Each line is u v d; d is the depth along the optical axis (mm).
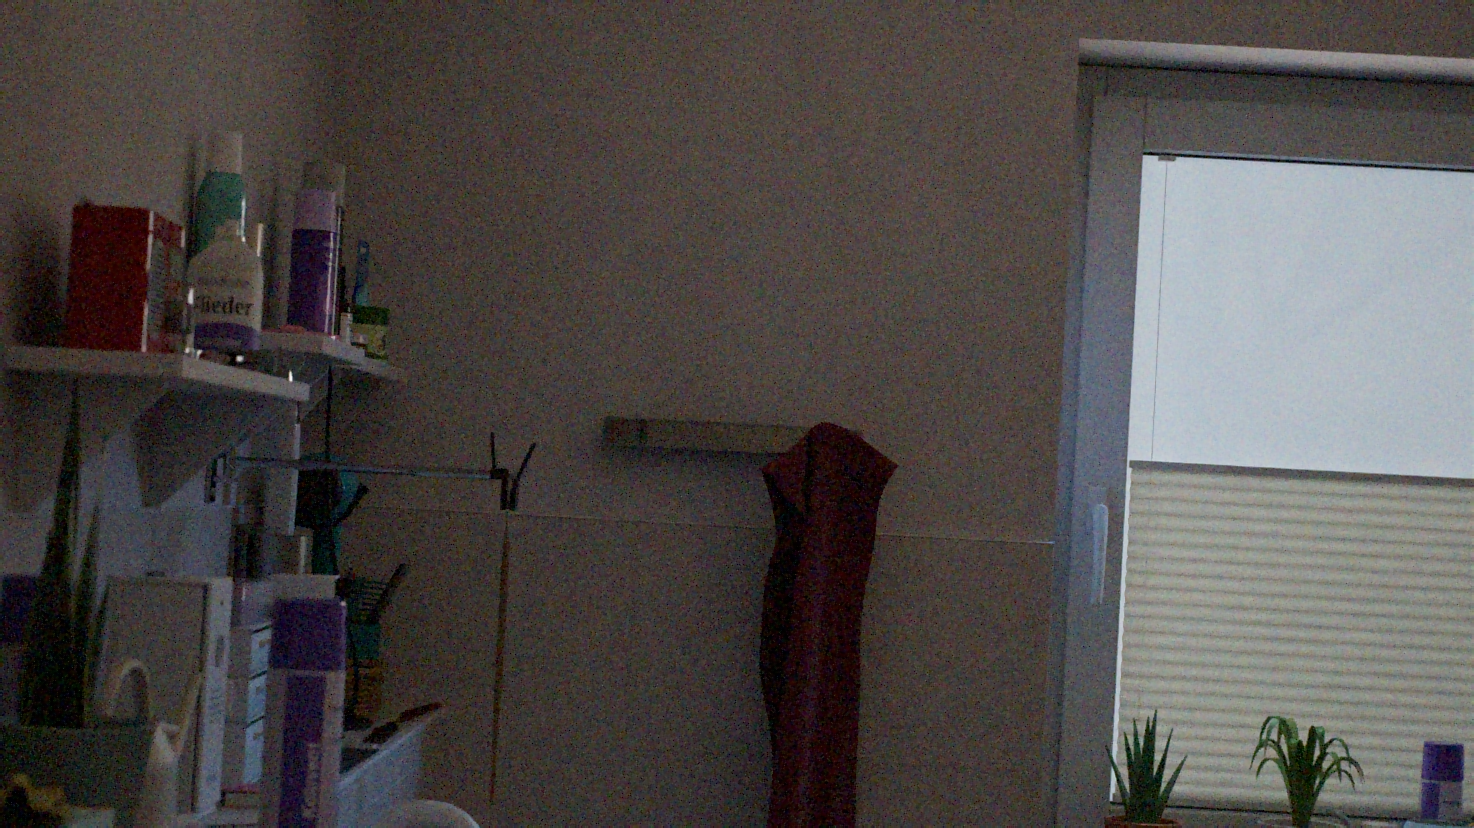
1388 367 3946
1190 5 3731
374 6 3737
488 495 3718
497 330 3724
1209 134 3918
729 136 3729
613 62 3733
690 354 3722
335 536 3342
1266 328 3948
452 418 3721
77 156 2353
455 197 3729
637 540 3706
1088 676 3899
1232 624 3919
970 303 3722
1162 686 3923
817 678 3606
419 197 3730
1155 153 3953
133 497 2638
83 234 2165
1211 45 3731
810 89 3730
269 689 2095
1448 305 3948
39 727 1981
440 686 3702
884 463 3611
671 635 3702
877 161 3727
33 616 2007
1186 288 3951
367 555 3707
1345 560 3930
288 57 3350
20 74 2161
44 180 2250
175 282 2311
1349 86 3937
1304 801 3771
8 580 2083
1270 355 3947
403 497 3719
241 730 2598
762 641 3640
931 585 3702
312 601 2094
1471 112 3935
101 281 2164
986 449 3716
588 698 3700
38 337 2258
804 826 3592
